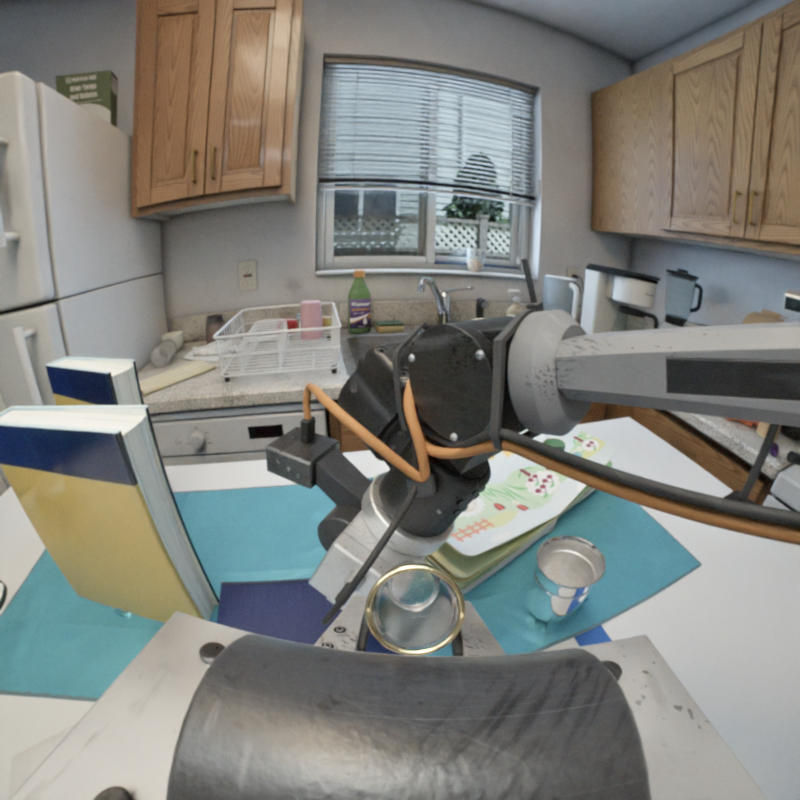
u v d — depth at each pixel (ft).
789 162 1.725
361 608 0.369
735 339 0.269
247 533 1.489
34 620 0.805
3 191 1.244
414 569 0.317
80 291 2.060
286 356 3.538
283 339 3.372
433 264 4.926
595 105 3.872
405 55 3.297
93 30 2.172
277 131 2.687
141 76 2.036
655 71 2.702
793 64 1.412
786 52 1.421
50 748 0.467
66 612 0.883
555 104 3.898
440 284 4.770
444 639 0.295
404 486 0.737
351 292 4.173
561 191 4.519
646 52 3.298
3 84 0.992
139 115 2.210
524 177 4.619
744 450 2.018
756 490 1.939
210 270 4.001
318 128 3.566
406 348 0.801
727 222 2.516
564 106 3.927
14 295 1.522
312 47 3.023
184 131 2.434
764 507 0.203
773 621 0.858
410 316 4.797
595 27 3.083
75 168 1.695
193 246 3.813
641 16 2.617
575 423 0.506
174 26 1.903
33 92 1.133
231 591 1.142
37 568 1.013
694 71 2.236
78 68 2.317
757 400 0.255
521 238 5.052
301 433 0.899
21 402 1.801
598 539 1.474
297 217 4.012
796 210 1.796
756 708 0.609
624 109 3.396
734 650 0.808
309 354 3.596
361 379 0.820
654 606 1.080
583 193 4.585
